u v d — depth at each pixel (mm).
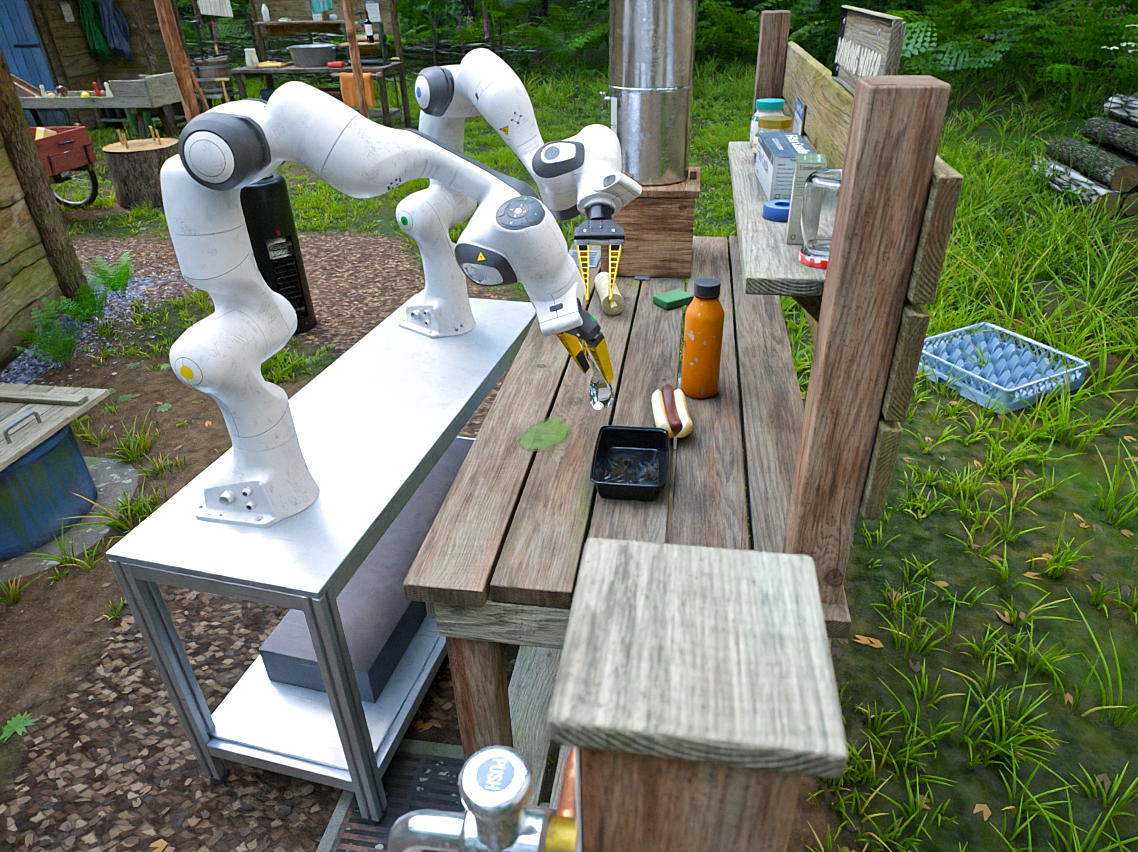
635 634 356
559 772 1325
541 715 1428
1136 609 2022
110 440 2920
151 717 1802
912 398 3025
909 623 2000
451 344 2026
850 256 744
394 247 4962
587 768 349
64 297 3846
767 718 314
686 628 358
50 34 8595
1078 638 1941
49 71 8756
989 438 2728
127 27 9003
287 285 3662
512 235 1056
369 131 1066
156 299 4241
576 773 360
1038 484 2517
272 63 8716
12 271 3622
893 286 752
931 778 1615
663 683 331
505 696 1250
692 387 1439
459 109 1697
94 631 2051
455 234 5176
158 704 1834
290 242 3593
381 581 1822
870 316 772
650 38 1771
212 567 1271
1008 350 3257
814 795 1551
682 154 1939
